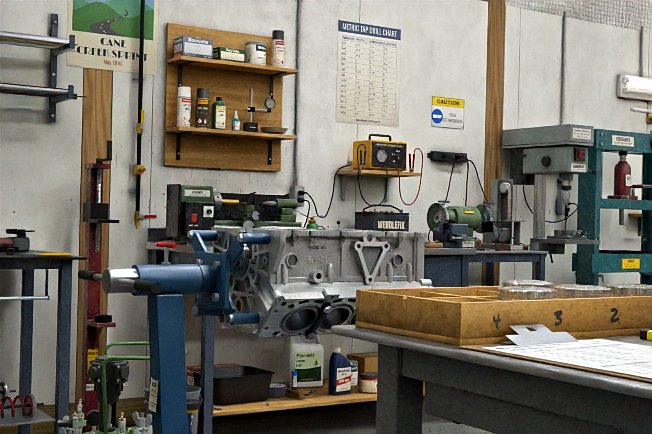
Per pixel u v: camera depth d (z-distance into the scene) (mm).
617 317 1388
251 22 5071
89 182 4463
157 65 4791
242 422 4907
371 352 5345
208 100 4792
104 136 4649
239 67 4881
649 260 6182
